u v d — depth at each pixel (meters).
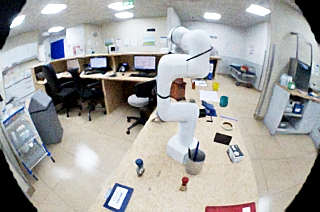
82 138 1.684
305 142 1.225
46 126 1.315
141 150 0.619
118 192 0.383
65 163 1.199
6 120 0.501
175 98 1.190
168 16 3.688
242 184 0.397
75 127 1.914
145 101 1.749
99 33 5.729
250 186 0.376
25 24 1.708
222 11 3.264
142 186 0.431
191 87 1.572
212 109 0.926
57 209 0.596
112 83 2.378
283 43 1.436
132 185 0.431
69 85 2.699
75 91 2.092
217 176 0.461
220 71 6.054
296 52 1.235
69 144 1.521
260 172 1.087
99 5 2.818
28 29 2.296
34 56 3.071
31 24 2.055
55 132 1.421
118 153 1.497
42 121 1.262
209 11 3.543
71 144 1.529
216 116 0.922
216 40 5.481
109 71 2.518
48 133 1.357
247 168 0.470
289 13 1.067
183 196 0.389
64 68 3.024
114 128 1.982
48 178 0.906
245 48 5.007
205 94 1.356
